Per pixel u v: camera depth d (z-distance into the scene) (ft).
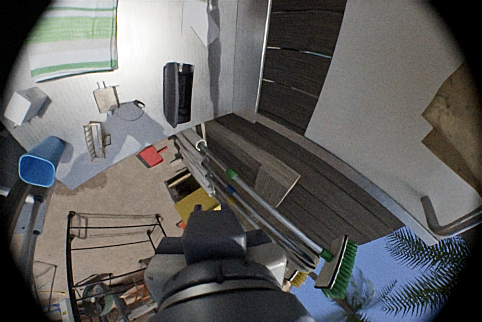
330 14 0.560
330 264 0.884
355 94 0.553
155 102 0.840
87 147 0.513
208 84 1.095
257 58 0.912
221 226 0.193
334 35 0.670
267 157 1.512
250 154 1.528
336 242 1.103
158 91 0.804
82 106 0.419
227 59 1.039
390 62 0.300
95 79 0.408
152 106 0.840
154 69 0.674
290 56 1.117
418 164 0.361
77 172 0.542
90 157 0.557
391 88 0.364
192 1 0.470
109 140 0.689
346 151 0.777
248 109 1.341
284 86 1.399
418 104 0.272
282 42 1.066
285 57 1.165
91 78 0.384
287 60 1.172
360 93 0.525
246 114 1.405
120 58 0.456
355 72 0.483
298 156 1.795
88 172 0.626
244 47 0.924
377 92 0.440
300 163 1.820
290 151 1.870
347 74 0.527
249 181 3.309
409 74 0.249
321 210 1.867
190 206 4.052
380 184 0.625
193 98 1.081
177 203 4.064
